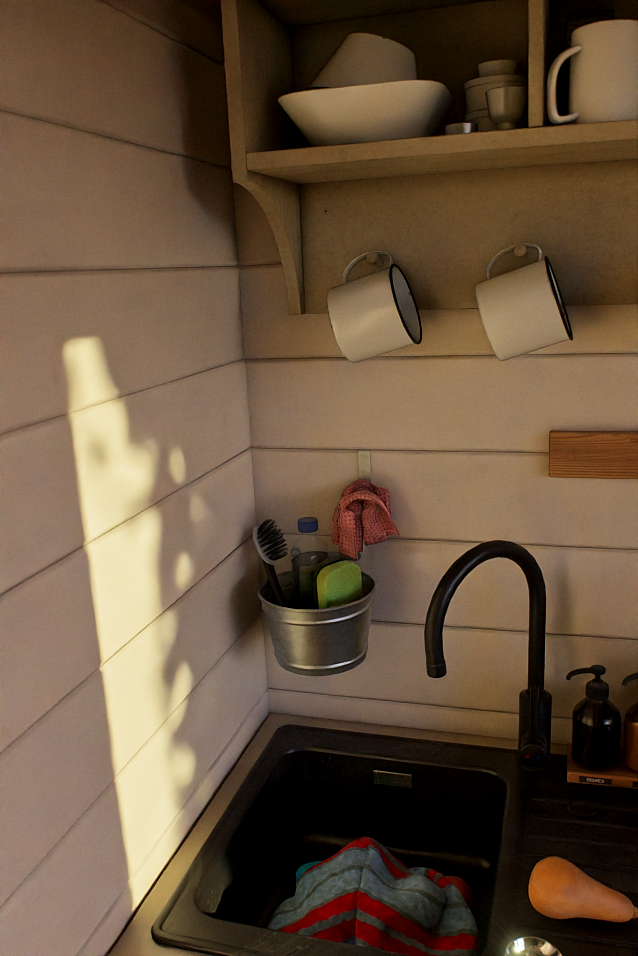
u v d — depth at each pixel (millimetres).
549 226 1108
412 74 999
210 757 1202
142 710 1004
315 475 1307
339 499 1306
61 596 834
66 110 821
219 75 1171
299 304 1213
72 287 840
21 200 758
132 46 938
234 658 1284
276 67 1090
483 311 1057
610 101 881
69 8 818
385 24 1103
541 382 1175
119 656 949
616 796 1156
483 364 1192
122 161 925
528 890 990
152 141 991
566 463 1172
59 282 818
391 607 1327
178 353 1073
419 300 1181
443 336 1197
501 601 1272
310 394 1277
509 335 1056
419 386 1226
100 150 881
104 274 897
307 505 1324
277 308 1258
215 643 1211
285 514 1339
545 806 1144
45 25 782
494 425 1209
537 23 874
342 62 981
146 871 1021
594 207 1086
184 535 1103
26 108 760
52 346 810
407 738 1319
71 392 844
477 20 1070
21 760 777
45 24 782
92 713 895
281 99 982
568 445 1165
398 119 958
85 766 884
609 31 867
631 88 879
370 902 1076
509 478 1221
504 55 1071
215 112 1162
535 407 1186
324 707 1407
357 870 1136
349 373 1251
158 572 1035
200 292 1131
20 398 765
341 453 1286
